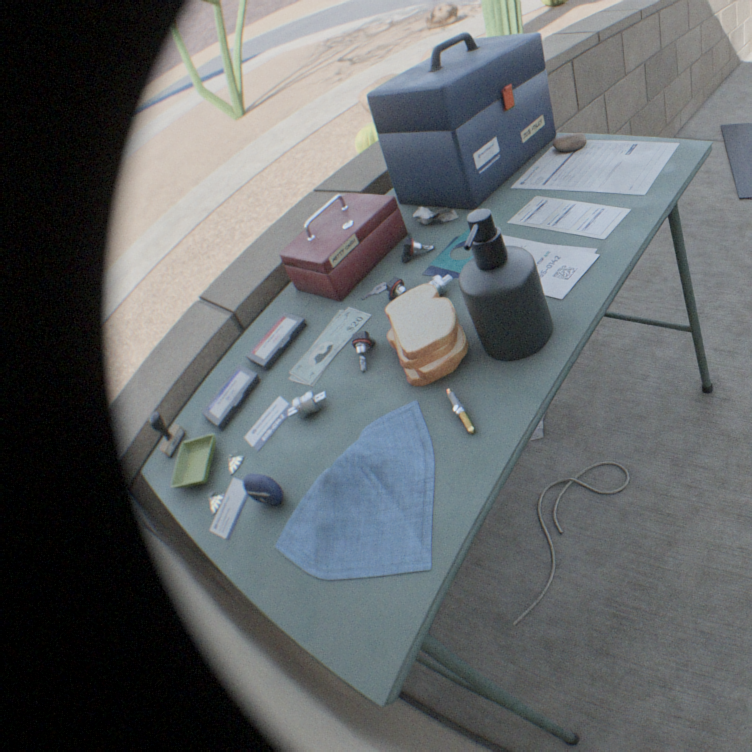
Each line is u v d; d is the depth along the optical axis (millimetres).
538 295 655
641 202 945
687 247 2085
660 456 1409
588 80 1882
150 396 544
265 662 340
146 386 559
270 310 751
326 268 719
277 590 401
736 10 3516
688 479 1358
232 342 707
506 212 939
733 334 1741
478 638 1010
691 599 1120
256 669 291
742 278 1944
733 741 874
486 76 885
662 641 1043
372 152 1151
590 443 1436
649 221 900
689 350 1691
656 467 1384
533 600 1097
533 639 1025
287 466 524
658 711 921
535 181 1019
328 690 439
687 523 1265
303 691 347
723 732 889
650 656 1015
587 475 1361
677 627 1069
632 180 1004
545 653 1003
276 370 646
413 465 545
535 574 1147
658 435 1459
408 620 411
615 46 2014
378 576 440
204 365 642
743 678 981
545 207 942
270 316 739
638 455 1411
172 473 478
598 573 1160
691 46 2834
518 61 966
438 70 866
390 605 419
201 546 411
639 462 1394
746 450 1423
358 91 4289
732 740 875
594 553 1199
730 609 1102
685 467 1385
